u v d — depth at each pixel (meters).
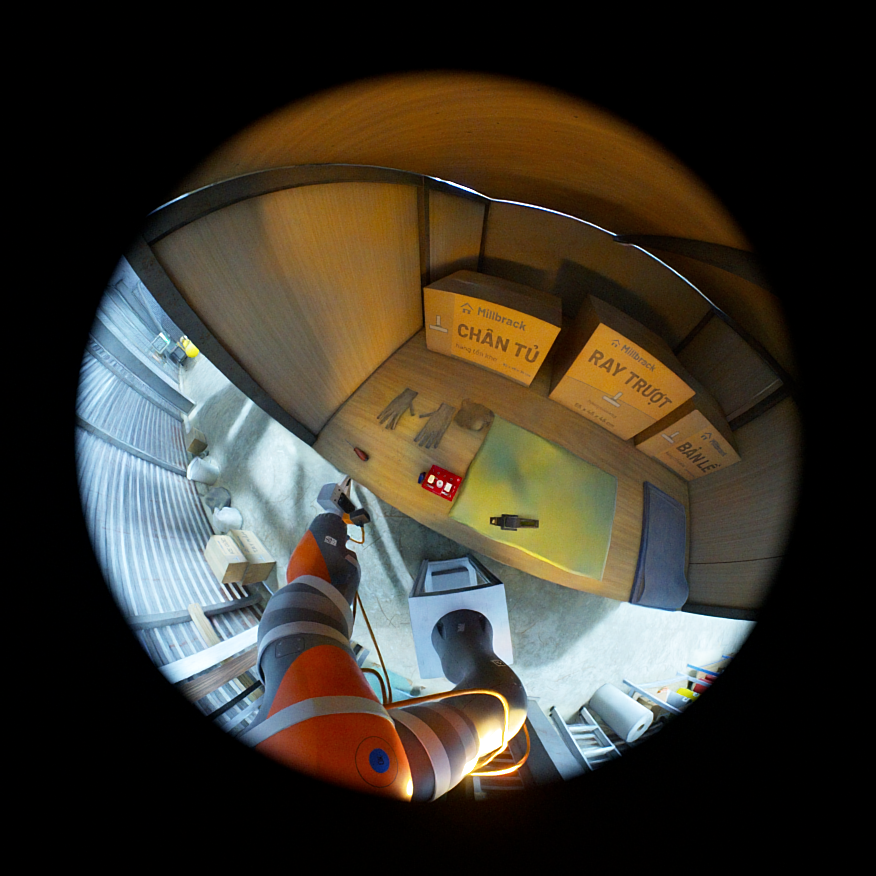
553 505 0.594
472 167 0.268
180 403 1.663
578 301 1.197
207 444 1.592
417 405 0.796
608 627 0.826
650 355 0.399
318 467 1.567
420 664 0.397
